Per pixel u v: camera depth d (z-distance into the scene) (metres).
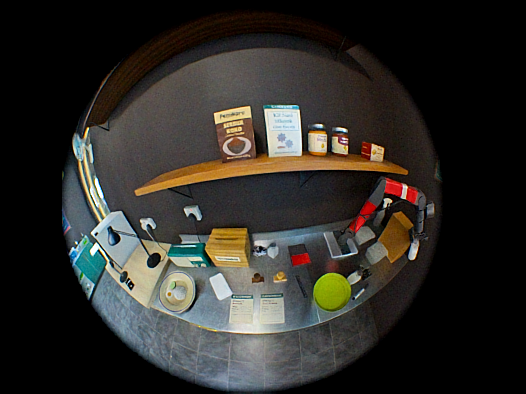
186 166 0.494
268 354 0.368
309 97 0.323
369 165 0.252
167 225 0.708
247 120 0.291
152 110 0.318
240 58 0.229
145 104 0.285
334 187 0.536
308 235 0.686
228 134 0.315
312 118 0.374
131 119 0.306
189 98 0.325
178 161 0.478
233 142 0.328
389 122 0.251
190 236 0.726
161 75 0.210
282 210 0.615
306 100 0.333
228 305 0.370
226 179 0.531
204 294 0.414
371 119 0.299
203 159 0.480
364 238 0.521
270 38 0.141
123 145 0.379
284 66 0.248
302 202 0.588
